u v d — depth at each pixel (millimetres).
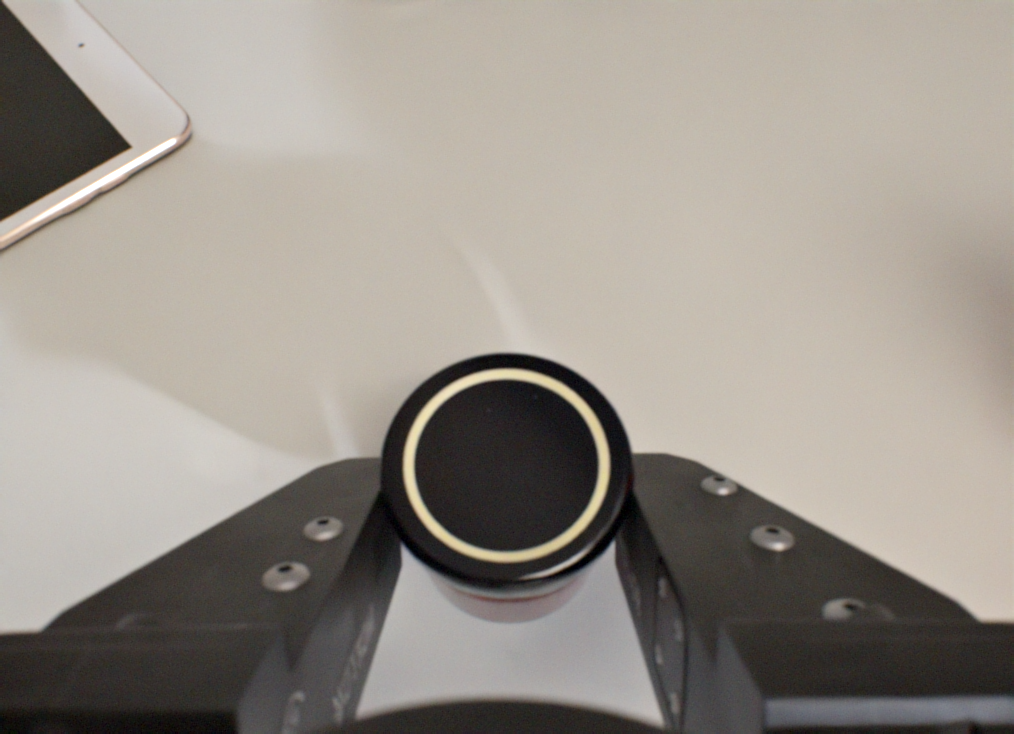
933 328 194
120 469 181
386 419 186
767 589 89
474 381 131
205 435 185
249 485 179
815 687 60
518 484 122
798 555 97
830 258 206
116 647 68
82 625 85
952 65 241
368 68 249
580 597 164
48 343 200
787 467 177
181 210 221
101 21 265
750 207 215
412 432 126
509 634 160
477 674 157
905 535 168
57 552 172
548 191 220
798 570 93
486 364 132
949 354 190
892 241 208
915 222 211
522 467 123
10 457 184
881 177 219
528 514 119
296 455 182
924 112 232
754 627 69
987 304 197
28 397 192
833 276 203
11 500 178
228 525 112
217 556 101
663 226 213
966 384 186
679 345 194
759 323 196
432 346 196
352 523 111
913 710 58
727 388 187
